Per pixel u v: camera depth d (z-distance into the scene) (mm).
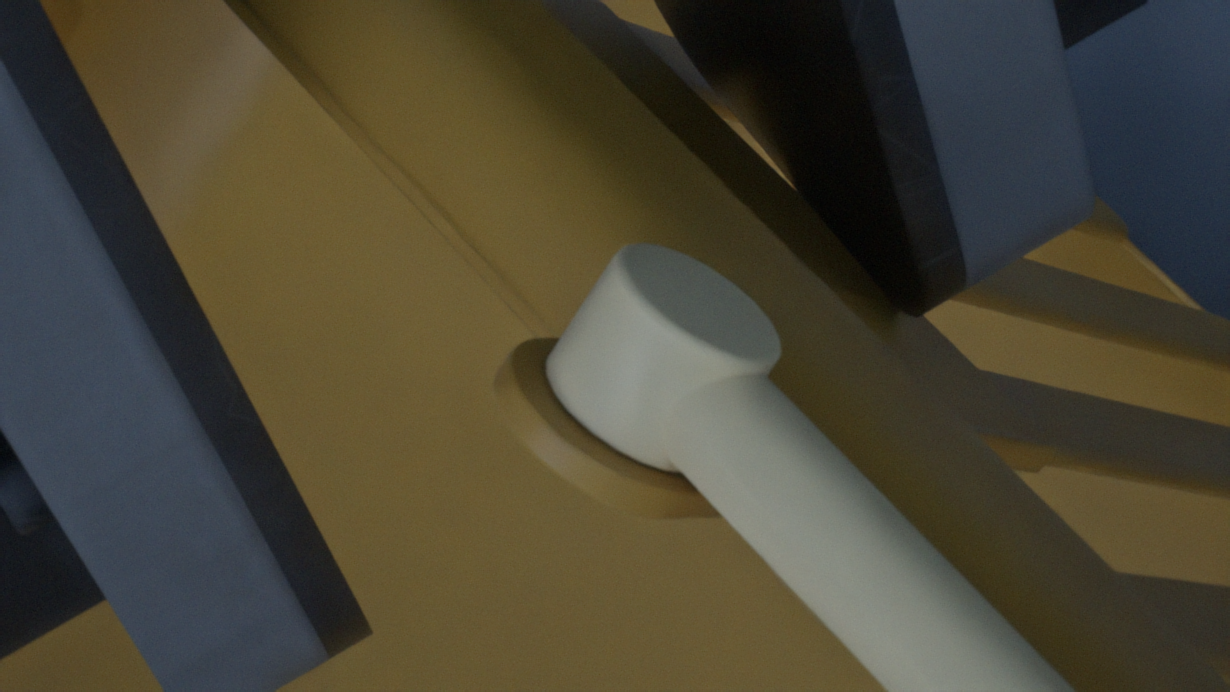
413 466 197
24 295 95
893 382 92
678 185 95
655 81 122
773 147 122
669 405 86
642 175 95
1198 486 127
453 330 195
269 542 106
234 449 102
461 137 95
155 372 99
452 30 97
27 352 96
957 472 89
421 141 96
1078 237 166
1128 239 158
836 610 83
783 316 92
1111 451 121
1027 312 133
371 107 97
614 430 86
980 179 110
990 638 81
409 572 197
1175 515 167
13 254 94
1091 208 114
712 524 184
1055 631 85
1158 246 171
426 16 97
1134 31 172
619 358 86
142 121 206
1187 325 148
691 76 128
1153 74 172
